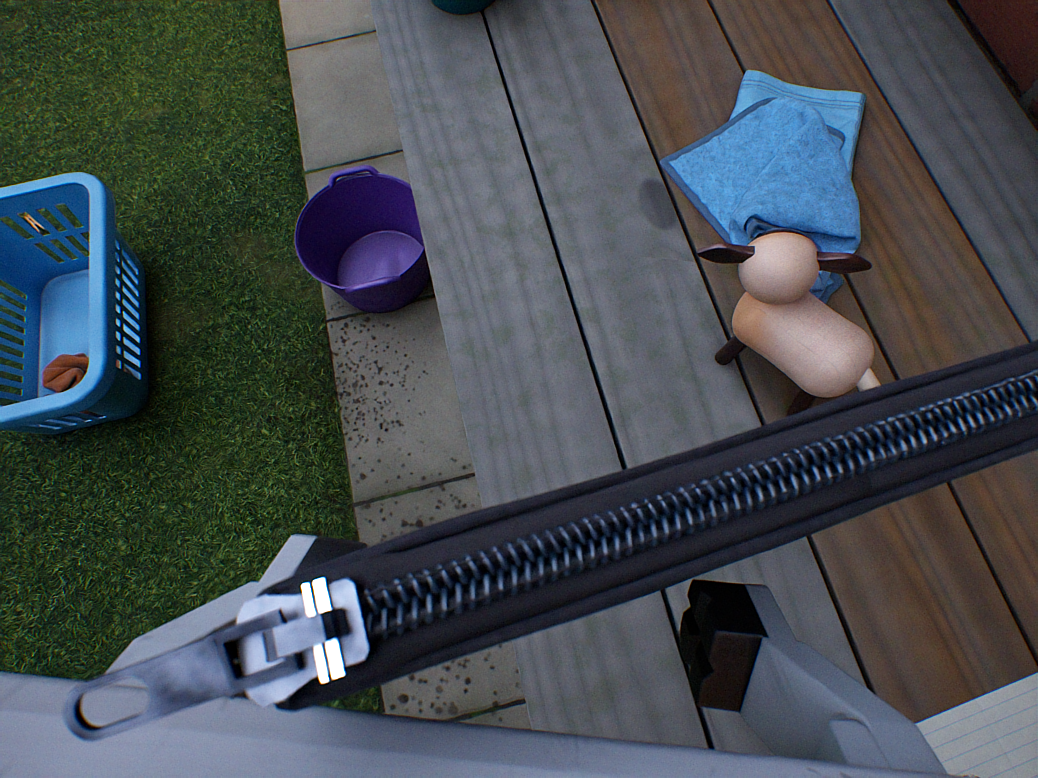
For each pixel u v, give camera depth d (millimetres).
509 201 539
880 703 94
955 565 421
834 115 548
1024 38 551
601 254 517
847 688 97
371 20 1797
